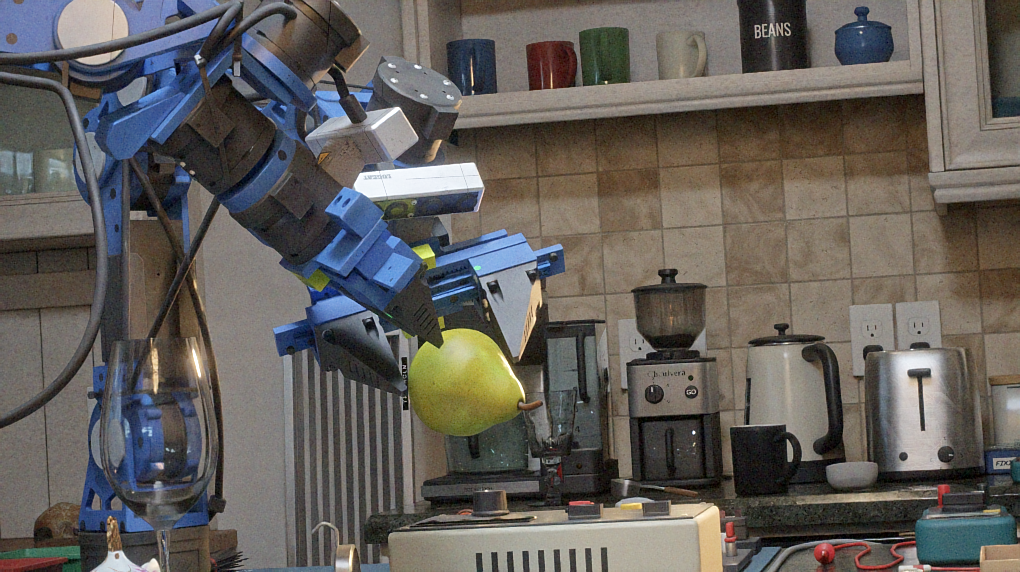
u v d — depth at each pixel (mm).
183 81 1411
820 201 3852
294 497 3957
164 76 1807
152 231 1876
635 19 3906
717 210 3884
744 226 3875
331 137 1468
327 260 1411
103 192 1877
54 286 4077
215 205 1744
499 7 3951
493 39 3951
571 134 3933
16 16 1374
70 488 4080
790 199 3862
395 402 3956
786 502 3208
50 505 4086
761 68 3659
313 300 1570
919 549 2064
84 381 4080
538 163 3943
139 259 1862
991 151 3473
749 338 3869
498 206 3954
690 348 3869
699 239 3888
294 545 3945
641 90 3640
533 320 1569
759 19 3661
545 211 3939
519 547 1781
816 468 3517
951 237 3811
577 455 3459
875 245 3834
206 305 4056
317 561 3937
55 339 4091
